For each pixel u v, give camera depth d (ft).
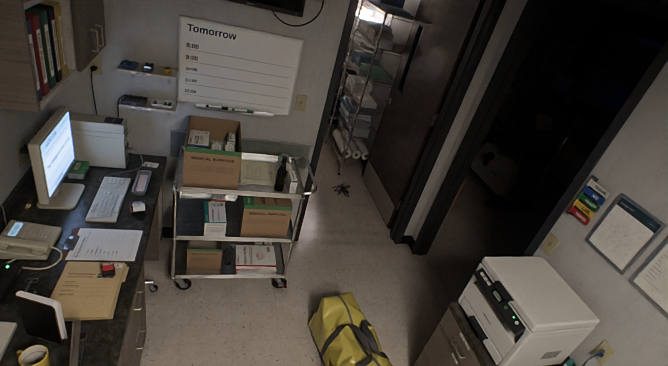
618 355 5.864
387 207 12.583
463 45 9.382
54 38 4.907
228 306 8.507
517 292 5.876
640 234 5.674
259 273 8.836
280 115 8.528
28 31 4.210
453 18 9.796
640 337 5.587
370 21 13.610
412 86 11.598
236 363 7.477
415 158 11.109
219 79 7.762
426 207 11.289
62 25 5.129
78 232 6.038
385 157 13.023
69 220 6.210
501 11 8.355
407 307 9.859
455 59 9.586
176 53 7.315
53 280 5.255
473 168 17.363
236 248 9.050
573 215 6.764
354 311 7.924
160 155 8.437
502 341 5.954
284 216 8.025
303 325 8.599
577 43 21.295
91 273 5.412
